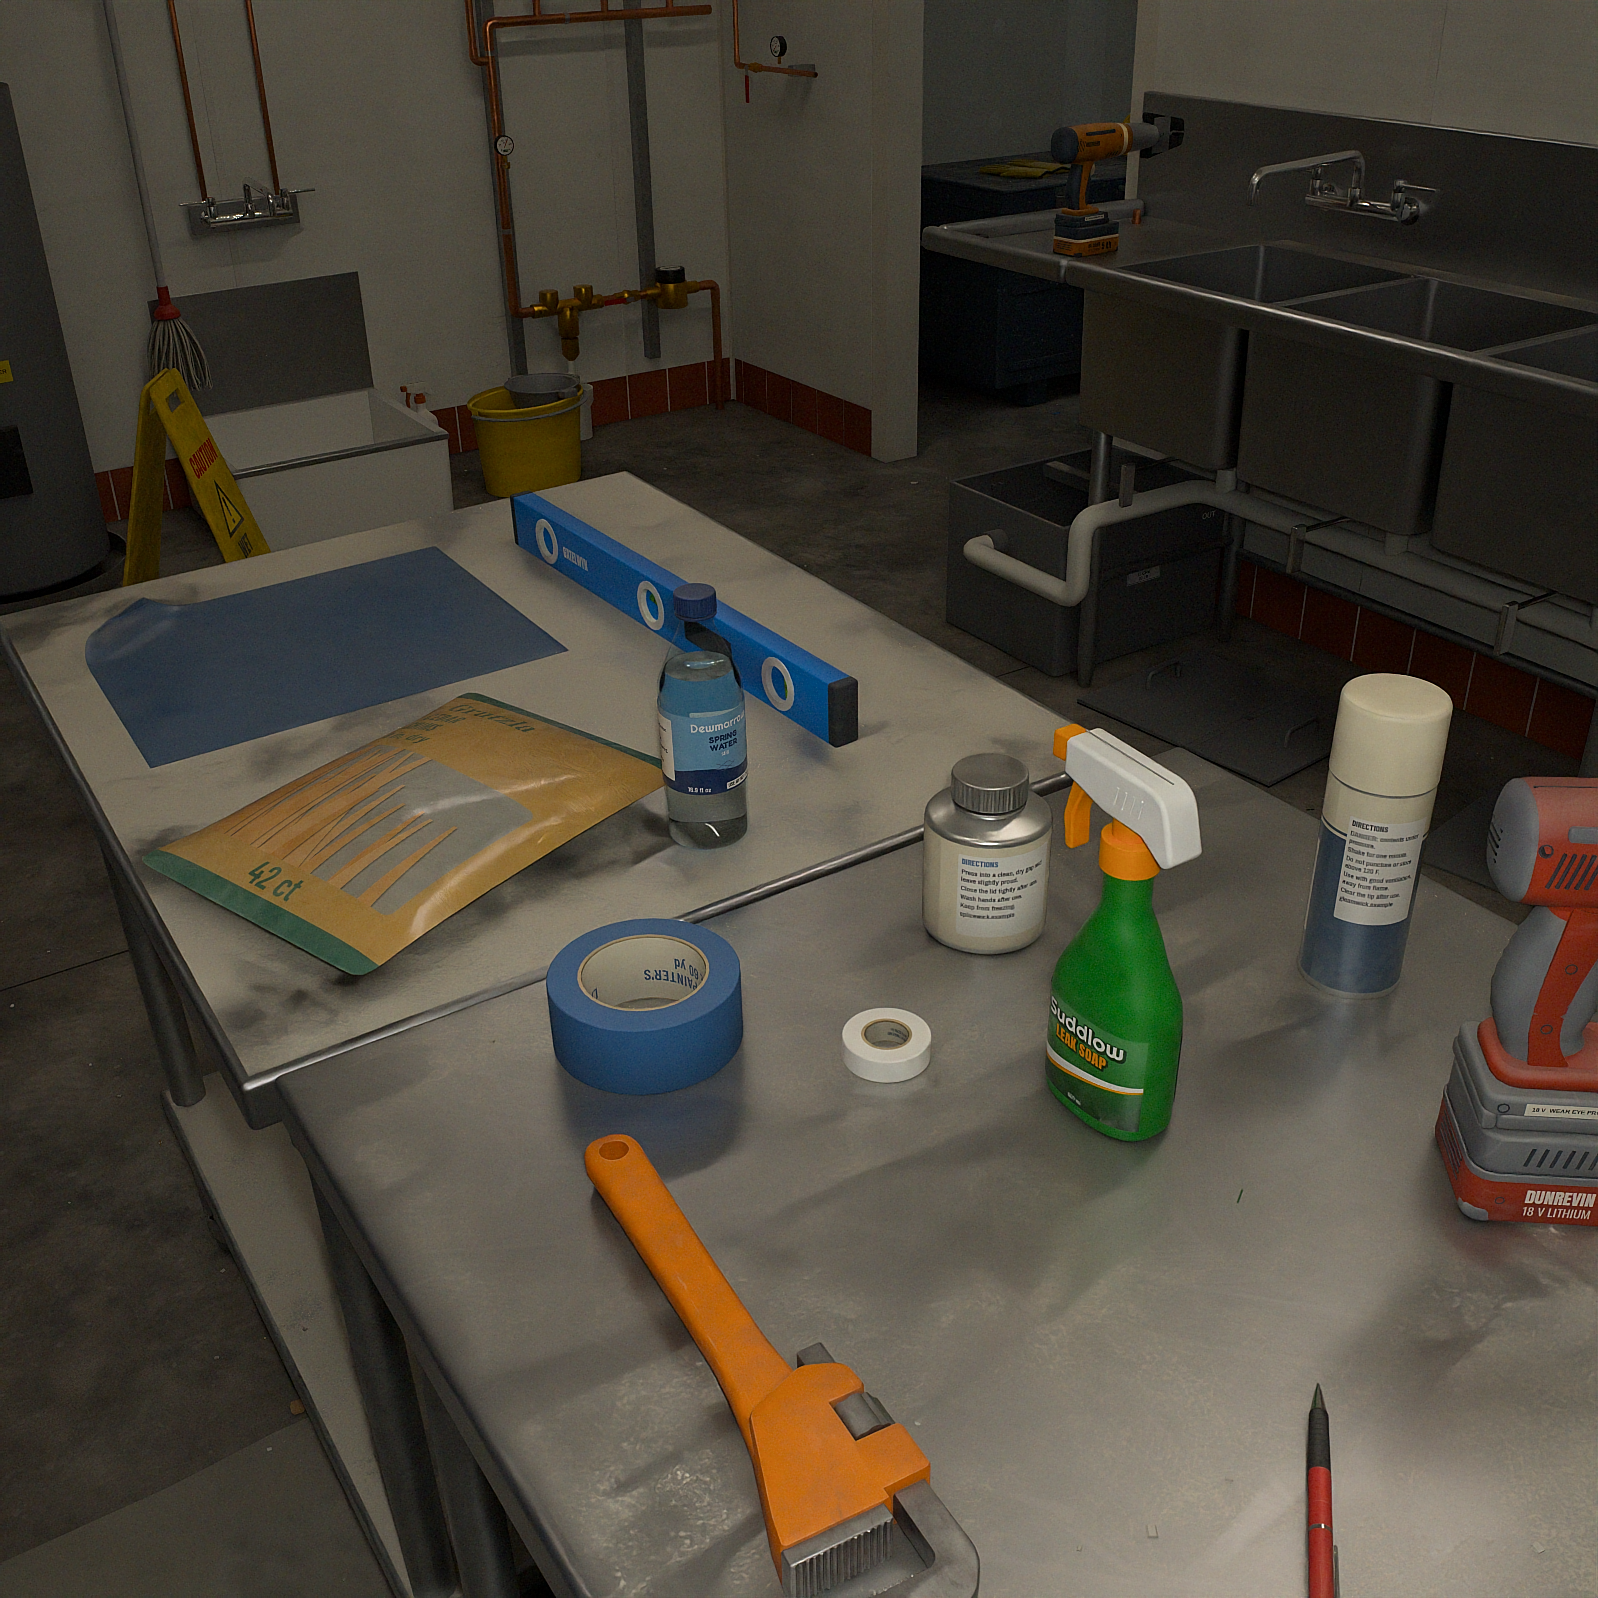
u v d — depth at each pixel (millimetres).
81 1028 2528
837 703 1364
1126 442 4055
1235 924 1101
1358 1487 709
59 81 4117
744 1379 741
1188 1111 934
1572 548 2418
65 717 1473
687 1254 810
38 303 3852
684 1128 929
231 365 4640
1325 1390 757
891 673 1509
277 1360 1941
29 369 3853
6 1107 2361
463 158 4776
